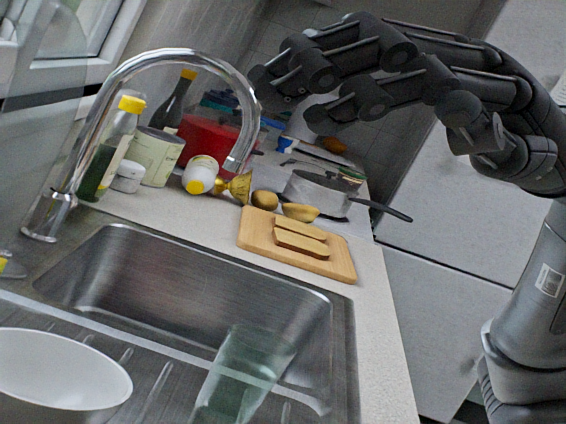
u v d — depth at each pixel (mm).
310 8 3707
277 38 3743
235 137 2107
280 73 422
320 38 424
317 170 2924
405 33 413
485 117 393
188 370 1024
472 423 3591
